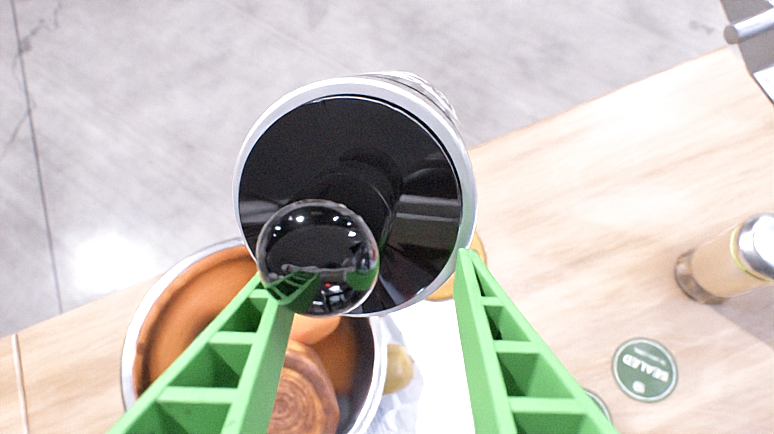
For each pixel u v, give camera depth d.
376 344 0.462
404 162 0.123
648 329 0.505
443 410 0.505
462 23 1.635
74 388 0.558
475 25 1.627
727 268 0.427
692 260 0.485
